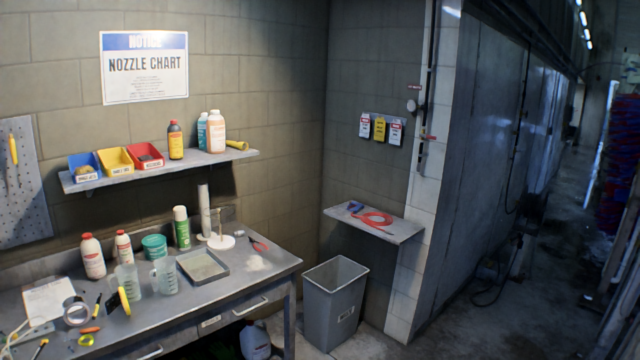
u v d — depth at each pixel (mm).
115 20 1241
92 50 1215
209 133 1542
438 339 2260
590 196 5419
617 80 9712
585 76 9705
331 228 2508
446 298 2567
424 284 2064
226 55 1676
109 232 1485
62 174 1220
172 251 1595
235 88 1774
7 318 988
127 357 1059
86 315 1056
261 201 2127
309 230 2531
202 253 1582
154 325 1104
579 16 5374
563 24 4013
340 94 2175
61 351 910
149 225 1632
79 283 1270
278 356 1862
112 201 1462
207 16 1534
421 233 1957
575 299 2594
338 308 2041
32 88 1085
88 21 1163
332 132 2299
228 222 1938
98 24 1196
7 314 1008
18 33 980
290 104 2075
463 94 1731
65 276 1293
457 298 2717
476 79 1809
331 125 2291
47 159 1203
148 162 1301
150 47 1387
